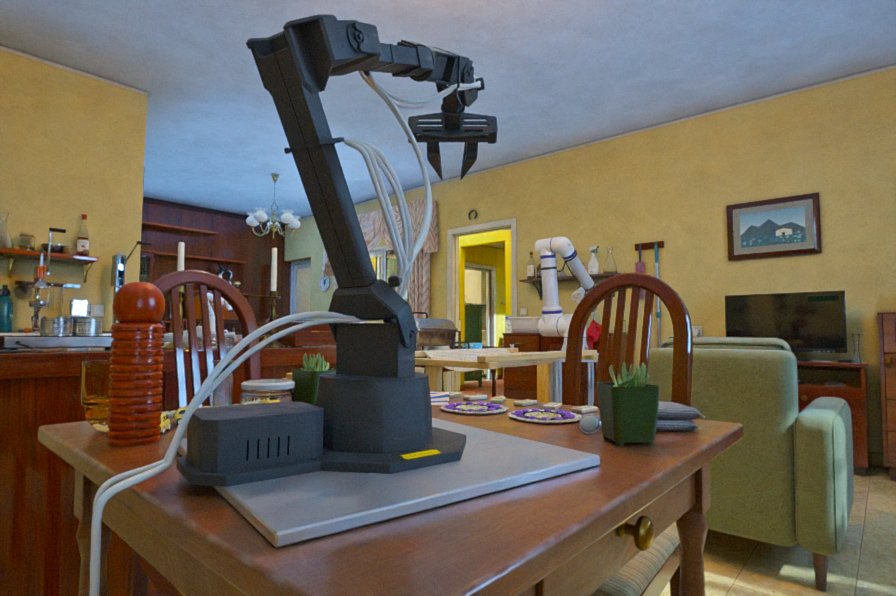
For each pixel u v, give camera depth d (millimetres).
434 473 467
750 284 3878
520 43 3182
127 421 615
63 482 1352
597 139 4763
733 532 1848
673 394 1161
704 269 4104
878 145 3396
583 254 4827
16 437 1282
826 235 3571
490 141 850
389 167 510
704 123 4153
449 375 5864
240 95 3901
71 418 1372
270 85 477
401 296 579
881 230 3367
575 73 3548
